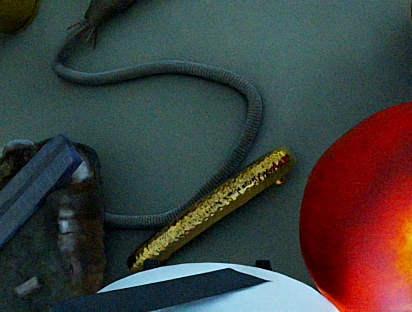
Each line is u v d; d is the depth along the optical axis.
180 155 0.237
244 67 0.229
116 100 0.255
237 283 0.119
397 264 0.132
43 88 0.275
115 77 0.250
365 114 0.206
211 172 0.230
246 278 0.123
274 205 0.217
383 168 0.136
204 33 0.239
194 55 0.240
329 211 0.144
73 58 0.269
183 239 0.218
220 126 0.231
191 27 0.242
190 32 0.242
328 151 0.162
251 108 0.220
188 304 0.113
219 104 0.232
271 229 0.216
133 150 0.247
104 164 0.253
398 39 0.203
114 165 0.251
